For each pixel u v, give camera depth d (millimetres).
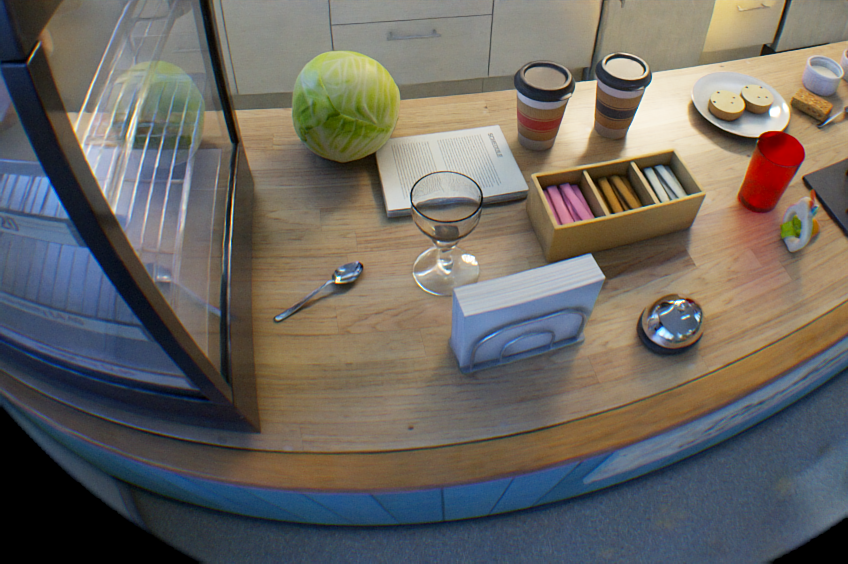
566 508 897
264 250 653
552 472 578
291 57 2088
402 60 2211
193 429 385
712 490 876
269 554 602
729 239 706
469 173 802
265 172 781
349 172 803
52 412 290
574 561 705
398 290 627
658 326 548
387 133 787
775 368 498
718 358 529
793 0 2575
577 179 754
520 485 600
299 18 2023
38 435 363
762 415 907
